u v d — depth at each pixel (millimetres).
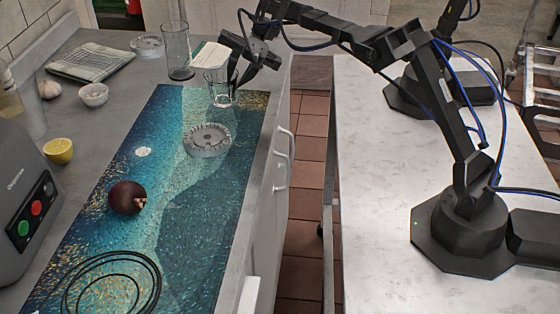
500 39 3447
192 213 910
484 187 841
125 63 1326
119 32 1498
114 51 1367
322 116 2713
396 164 1112
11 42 1229
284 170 1570
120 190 863
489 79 833
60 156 988
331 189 1842
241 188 962
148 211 914
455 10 1157
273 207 1316
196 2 2624
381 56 841
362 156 1134
